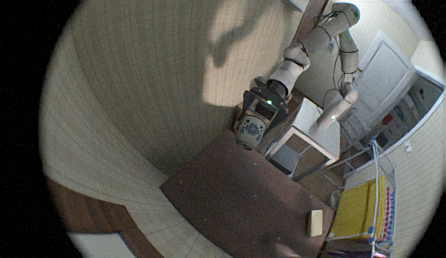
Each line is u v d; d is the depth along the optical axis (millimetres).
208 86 604
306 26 1143
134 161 288
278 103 300
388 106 1125
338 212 728
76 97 68
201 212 343
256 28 554
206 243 251
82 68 88
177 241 147
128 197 125
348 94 478
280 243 317
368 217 407
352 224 496
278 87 303
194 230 286
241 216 366
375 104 1289
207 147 498
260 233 336
